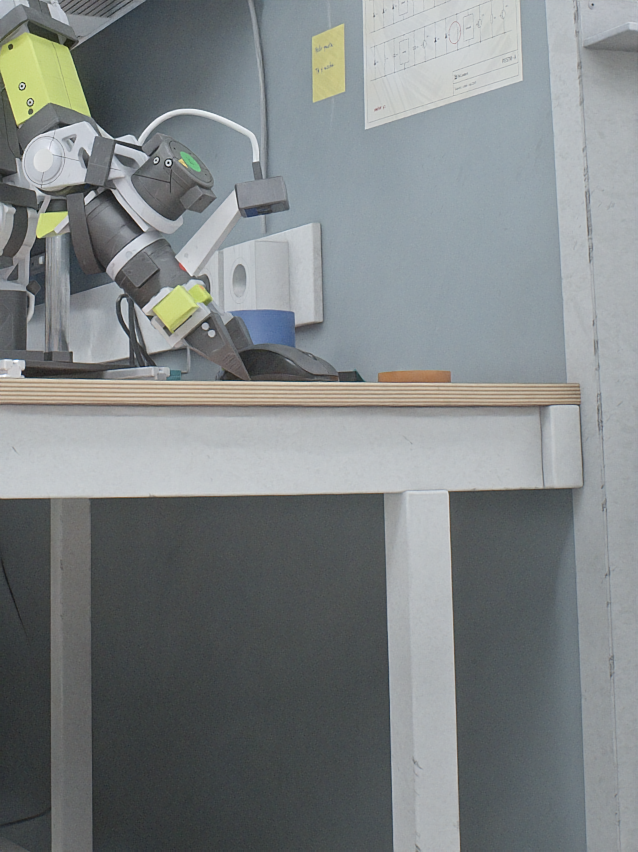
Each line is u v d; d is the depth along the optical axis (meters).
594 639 1.450
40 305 2.791
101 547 2.502
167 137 1.533
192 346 1.446
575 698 1.470
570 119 1.548
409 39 1.821
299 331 1.996
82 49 2.742
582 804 1.446
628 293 1.513
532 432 1.490
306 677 1.911
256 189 1.511
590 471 1.477
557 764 1.483
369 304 1.855
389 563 1.441
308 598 1.922
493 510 1.610
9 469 1.307
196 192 1.491
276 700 1.970
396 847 1.389
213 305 1.545
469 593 1.634
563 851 1.463
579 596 1.474
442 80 1.755
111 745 2.408
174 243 2.347
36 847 2.653
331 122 1.967
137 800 2.310
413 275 1.778
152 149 1.521
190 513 2.229
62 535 2.165
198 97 2.313
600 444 1.469
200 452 1.369
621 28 1.501
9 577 2.867
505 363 1.614
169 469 1.356
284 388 1.393
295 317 1.982
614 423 1.479
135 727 2.336
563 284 1.537
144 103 2.486
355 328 1.878
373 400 1.421
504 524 1.592
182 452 1.363
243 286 2.047
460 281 1.696
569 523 1.502
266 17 2.143
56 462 1.322
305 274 1.968
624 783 1.409
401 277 1.799
